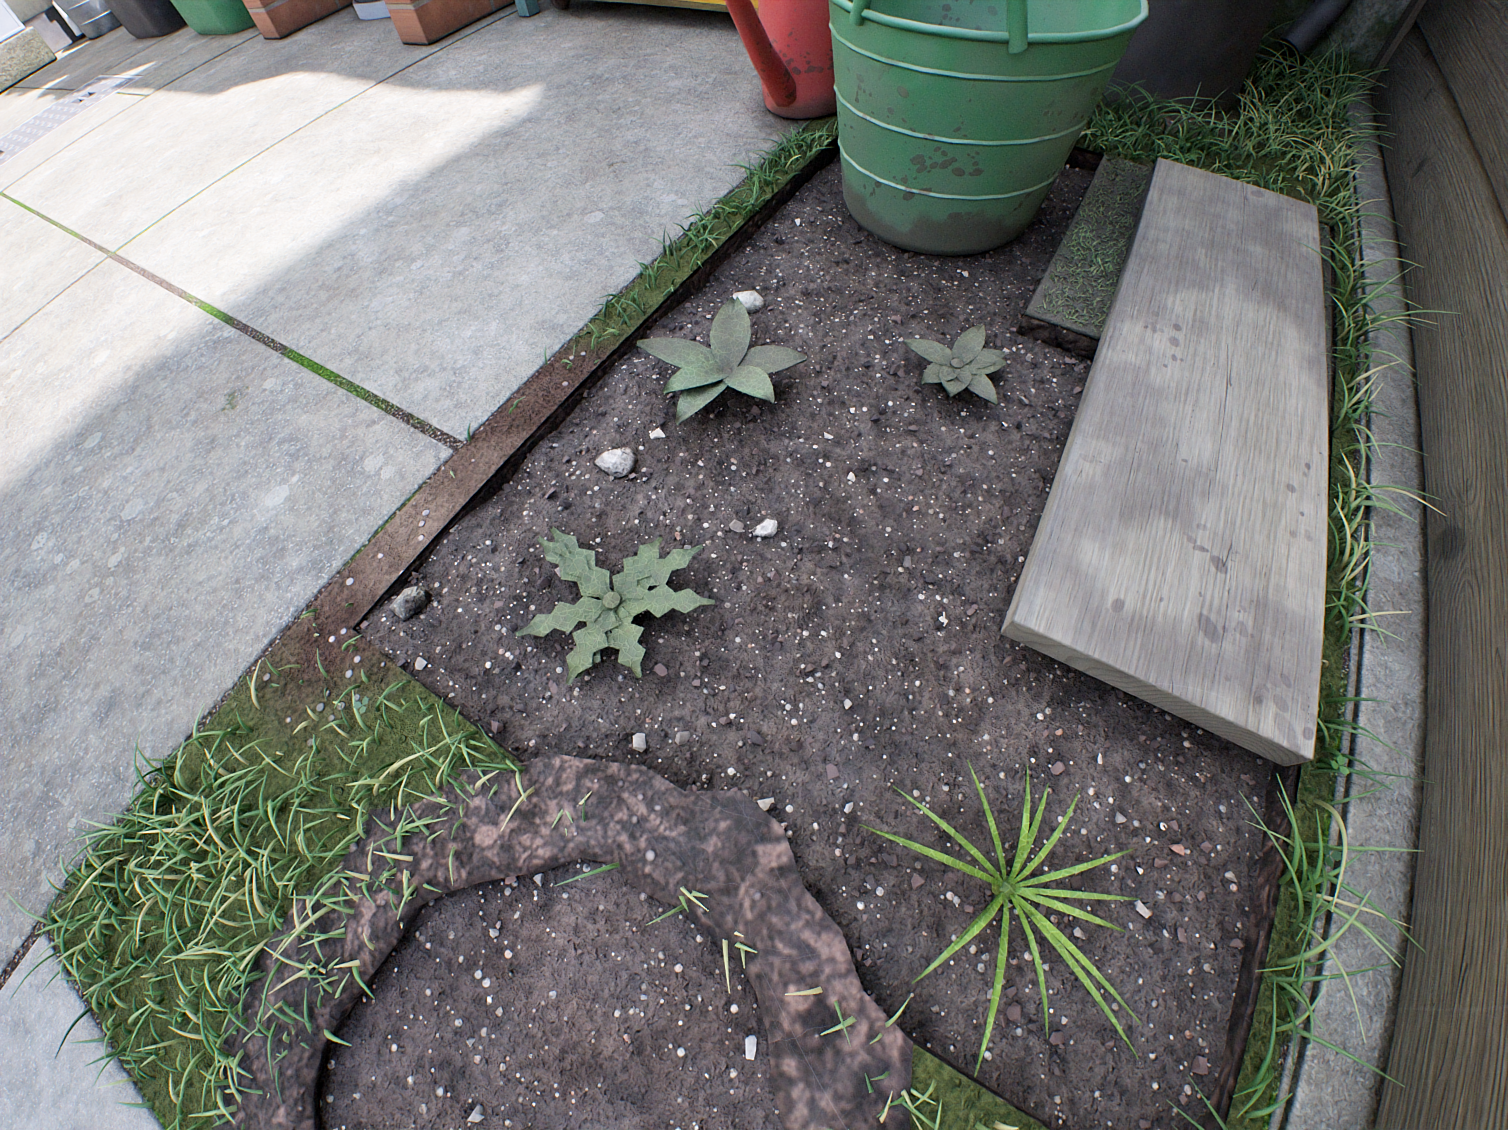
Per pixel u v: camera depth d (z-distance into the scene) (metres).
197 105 1.084
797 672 0.405
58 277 0.757
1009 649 0.410
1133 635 0.345
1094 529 0.383
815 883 0.338
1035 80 0.437
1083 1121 0.269
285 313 0.626
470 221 0.687
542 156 0.759
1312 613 0.343
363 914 0.318
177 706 0.395
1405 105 0.629
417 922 0.328
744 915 0.309
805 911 0.310
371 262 0.661
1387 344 0.489
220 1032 0.293
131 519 0.490
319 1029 0.290
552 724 0.390
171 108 1.107
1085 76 0.443
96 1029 0.292
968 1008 0.302
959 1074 0.272
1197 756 0.360
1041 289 0.548
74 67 1.627
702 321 0.586
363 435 0.515
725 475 0.498
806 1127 0.261
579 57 0.947
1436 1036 0.222
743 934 0.305
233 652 0.414
